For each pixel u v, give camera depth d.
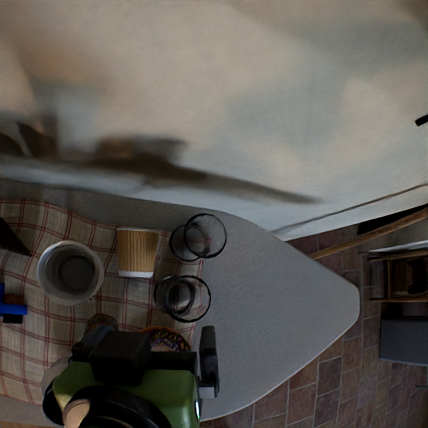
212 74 0.244
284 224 0.895
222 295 0.414
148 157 0.430
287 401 1.303
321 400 1.393
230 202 0.664
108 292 0.344
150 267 0.337
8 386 0.244
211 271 0.417
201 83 0.258
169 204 0.421
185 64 0.231
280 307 0.451
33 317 0.291
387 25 0.158
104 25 0.179
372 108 0.271
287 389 1.324
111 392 0.115
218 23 0.184
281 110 0.297
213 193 0.601
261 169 0.466
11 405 0.238
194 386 0.140
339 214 0.749
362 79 0.228
